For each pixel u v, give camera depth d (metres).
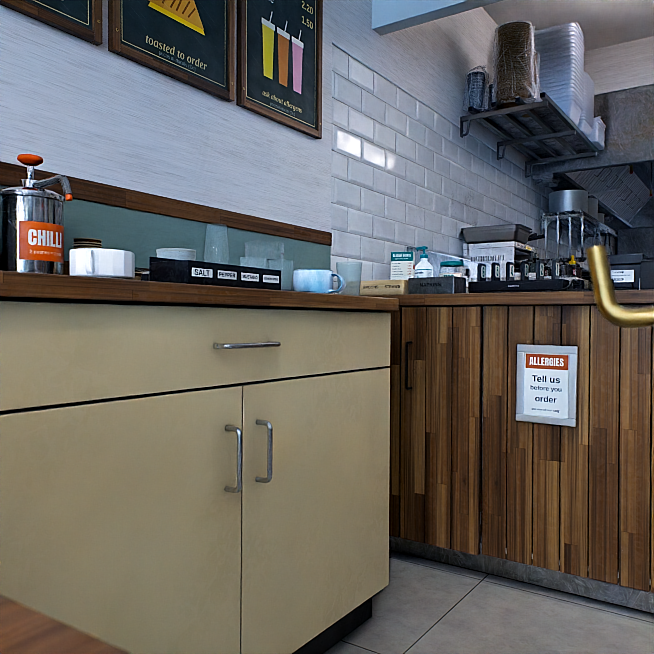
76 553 0.980
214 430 1.225
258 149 2.059
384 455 1.788
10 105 1.380
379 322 1.756
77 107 1.514
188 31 1.786
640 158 4.093
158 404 1.109
